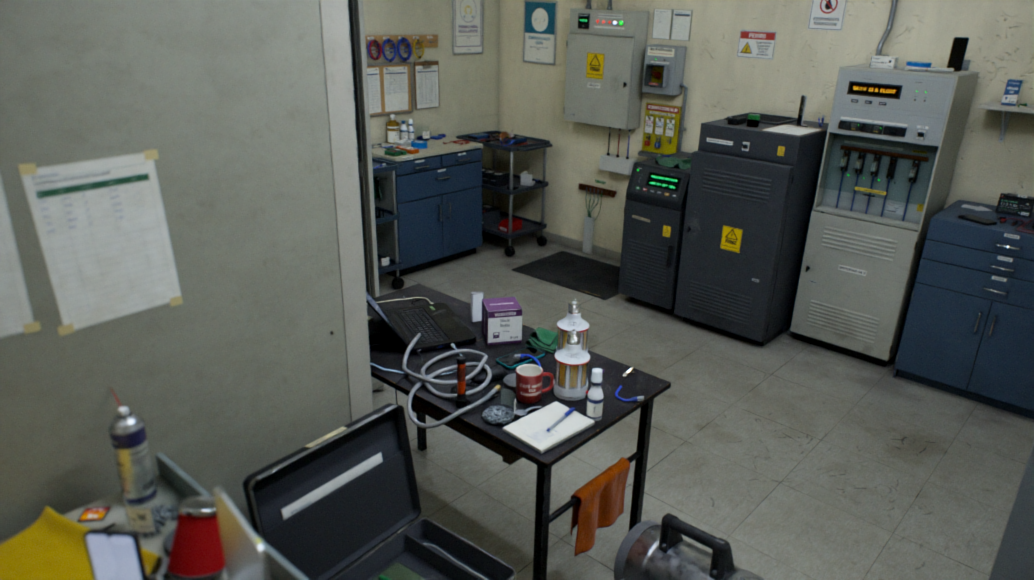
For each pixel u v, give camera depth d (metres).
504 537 2.721
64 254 1.310
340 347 1.834
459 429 2.185
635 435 3.390
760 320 4.194
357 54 3.109
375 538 1.910
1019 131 3.775
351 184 1.727
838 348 4.275
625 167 5.261
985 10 3.733
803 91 4.416
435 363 2.361
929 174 3.771
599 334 4.402
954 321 3.727
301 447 1.828
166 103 1.369
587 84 5.212
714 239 4.247
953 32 3.845
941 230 3.653
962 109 3.741
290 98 1.551
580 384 2.158
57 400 1.369
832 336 4.228
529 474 3.084
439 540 1.982
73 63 1.242
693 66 4.833
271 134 1.541
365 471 1.874
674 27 4.845
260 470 1.635
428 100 5.445
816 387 3.882
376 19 4.950
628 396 2.206
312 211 1.666
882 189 3.936
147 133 1.358
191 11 1.358
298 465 1.717
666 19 4.867
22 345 1.300
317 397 1.823
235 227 1.537
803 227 4.232
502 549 2.662
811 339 4.369
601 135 5.456
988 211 3.809
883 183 3.925
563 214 5.905
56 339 1.338
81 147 1.284
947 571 2.645
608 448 3.283
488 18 5.700
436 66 5.417
